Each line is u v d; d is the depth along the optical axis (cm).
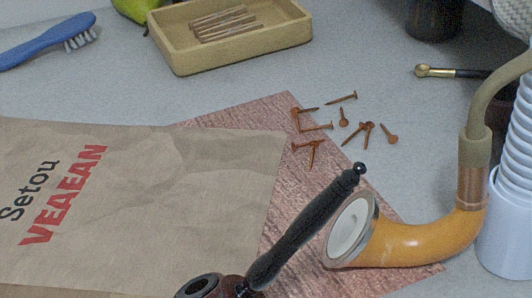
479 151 34.7
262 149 53.4
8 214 48.8
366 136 53.6
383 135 54.2
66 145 55.3
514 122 35.3
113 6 77.2
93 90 62.8
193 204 48.7
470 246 43.9
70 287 42.7
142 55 67.6
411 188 48.8
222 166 52.1
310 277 42.5
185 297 36.8
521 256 39.6
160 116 58.6
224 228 46.4
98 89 62.9
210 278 37.7
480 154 34.8
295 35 65.9
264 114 57.7
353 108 57.7
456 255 43.3
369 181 49.8
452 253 40.2
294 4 68.2
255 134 55.0
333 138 54.4
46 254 45.3
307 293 41.5
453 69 59.8
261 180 50.3
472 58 62.8
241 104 59.2
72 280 43.1
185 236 45.9
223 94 60.9
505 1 42.9
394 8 72.2
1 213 49.0
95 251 45.2
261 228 46.1
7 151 55.1
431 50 64.6
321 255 43.2
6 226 47.8
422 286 41.5
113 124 57.9
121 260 44.4
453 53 63.8
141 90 62.3
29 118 59.6
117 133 56.5
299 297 41.3
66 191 50.5
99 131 56.9
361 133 54.7
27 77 65.4
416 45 65.5
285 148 53.6
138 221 47.3
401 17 70.5
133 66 66.0
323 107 58.1
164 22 70.1
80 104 61.0
